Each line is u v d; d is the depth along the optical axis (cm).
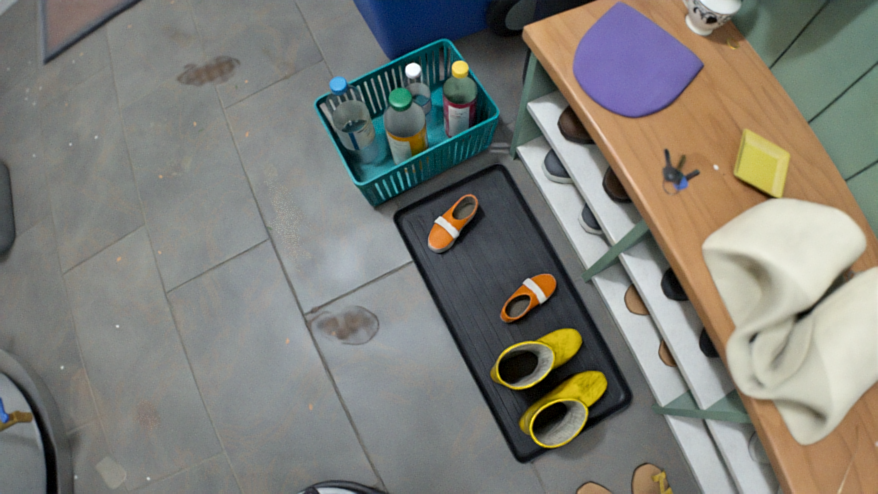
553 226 113.9
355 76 126.2
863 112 56.3
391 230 115.1
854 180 63.3
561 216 107.2
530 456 100.1
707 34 72.1
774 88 69.7
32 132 128.5
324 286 112.4
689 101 69.3
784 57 66.5
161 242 116.7
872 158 58.1
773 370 56.5
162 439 104.3
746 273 60.5
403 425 104.0
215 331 110.6
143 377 108.2
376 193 108.5
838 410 47.6
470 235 113.5
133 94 129.1
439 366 107.0
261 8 134.3
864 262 61.7
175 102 127.3
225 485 101.4
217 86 127.8
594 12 73.9
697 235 63.9
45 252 117.7
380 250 114.0
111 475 102.1
